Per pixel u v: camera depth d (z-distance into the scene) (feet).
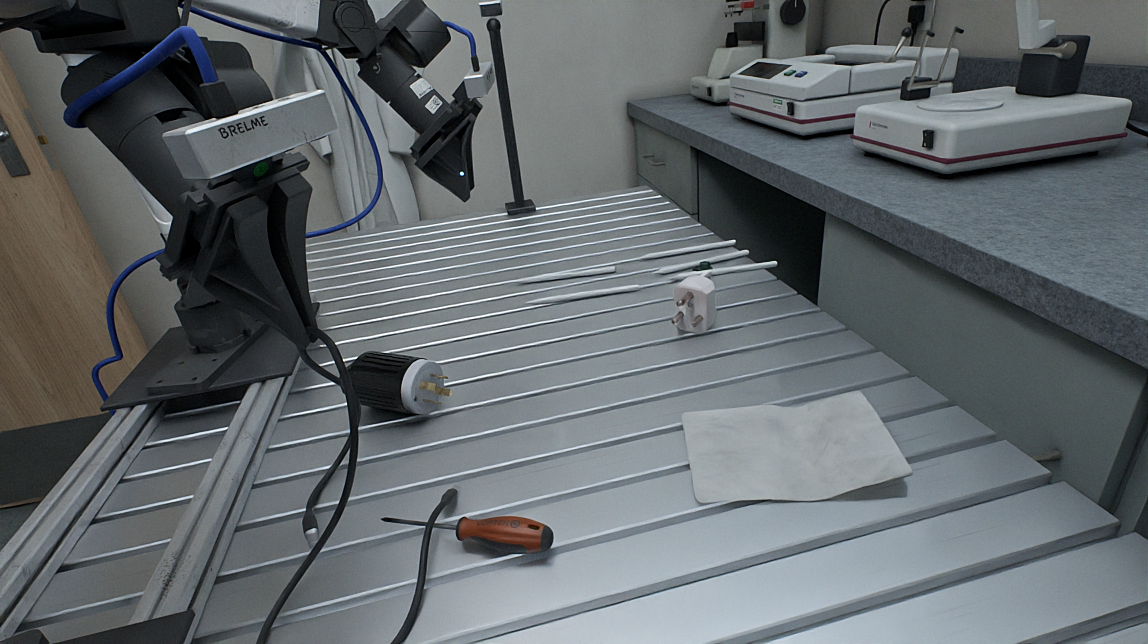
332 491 1.761
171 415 2.231
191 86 1.342
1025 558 1.371
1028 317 1.837
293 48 4.999
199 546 1.478
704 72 5.835
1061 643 1.203
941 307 2.194
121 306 5.210
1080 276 1.665
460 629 1.316
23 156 4.557
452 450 1.879
